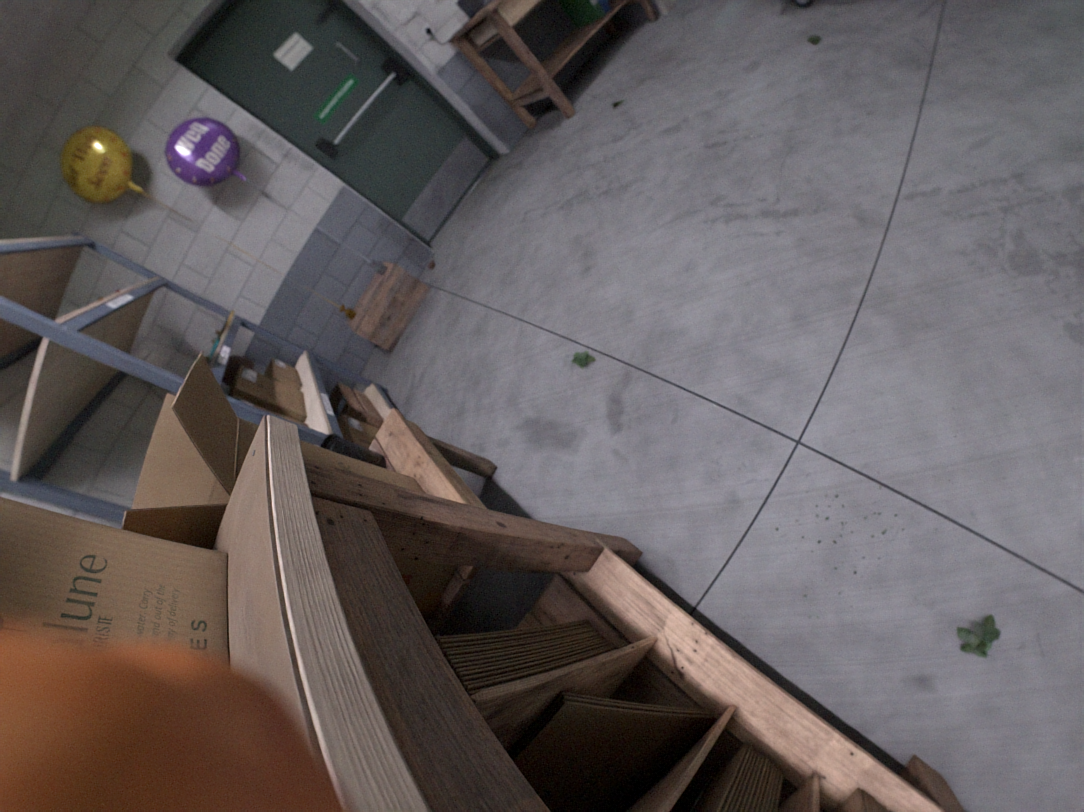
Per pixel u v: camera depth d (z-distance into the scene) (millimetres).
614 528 1023
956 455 572
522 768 410
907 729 444
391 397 2128
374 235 2276
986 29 672
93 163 975
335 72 1781
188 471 531
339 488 375
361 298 2324
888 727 467
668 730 478
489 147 2610
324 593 195
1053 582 374
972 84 693
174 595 205
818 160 1008
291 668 138
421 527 446
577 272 1527
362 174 2203
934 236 714
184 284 1639
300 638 155
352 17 1626
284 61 1569
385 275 2177
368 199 2257
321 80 1757
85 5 715
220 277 1764
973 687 402
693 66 1650
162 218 1426
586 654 610
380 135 2152
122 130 1106
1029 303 526
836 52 1089
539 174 2113
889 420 689
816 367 837
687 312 1136
